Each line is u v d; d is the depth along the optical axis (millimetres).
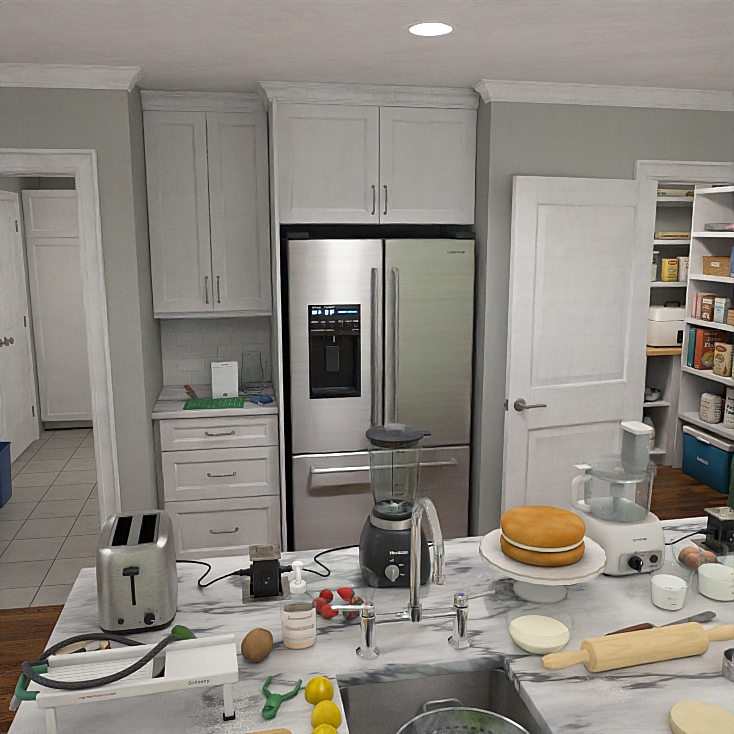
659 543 1810
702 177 3555
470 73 3090
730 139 3561
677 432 5364
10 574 3735
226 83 3291
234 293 3742
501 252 3449
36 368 6267
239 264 3719
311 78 3191
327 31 2436
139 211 3289
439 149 3496
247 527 3675
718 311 4874
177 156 3565
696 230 5084
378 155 3440
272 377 4121
